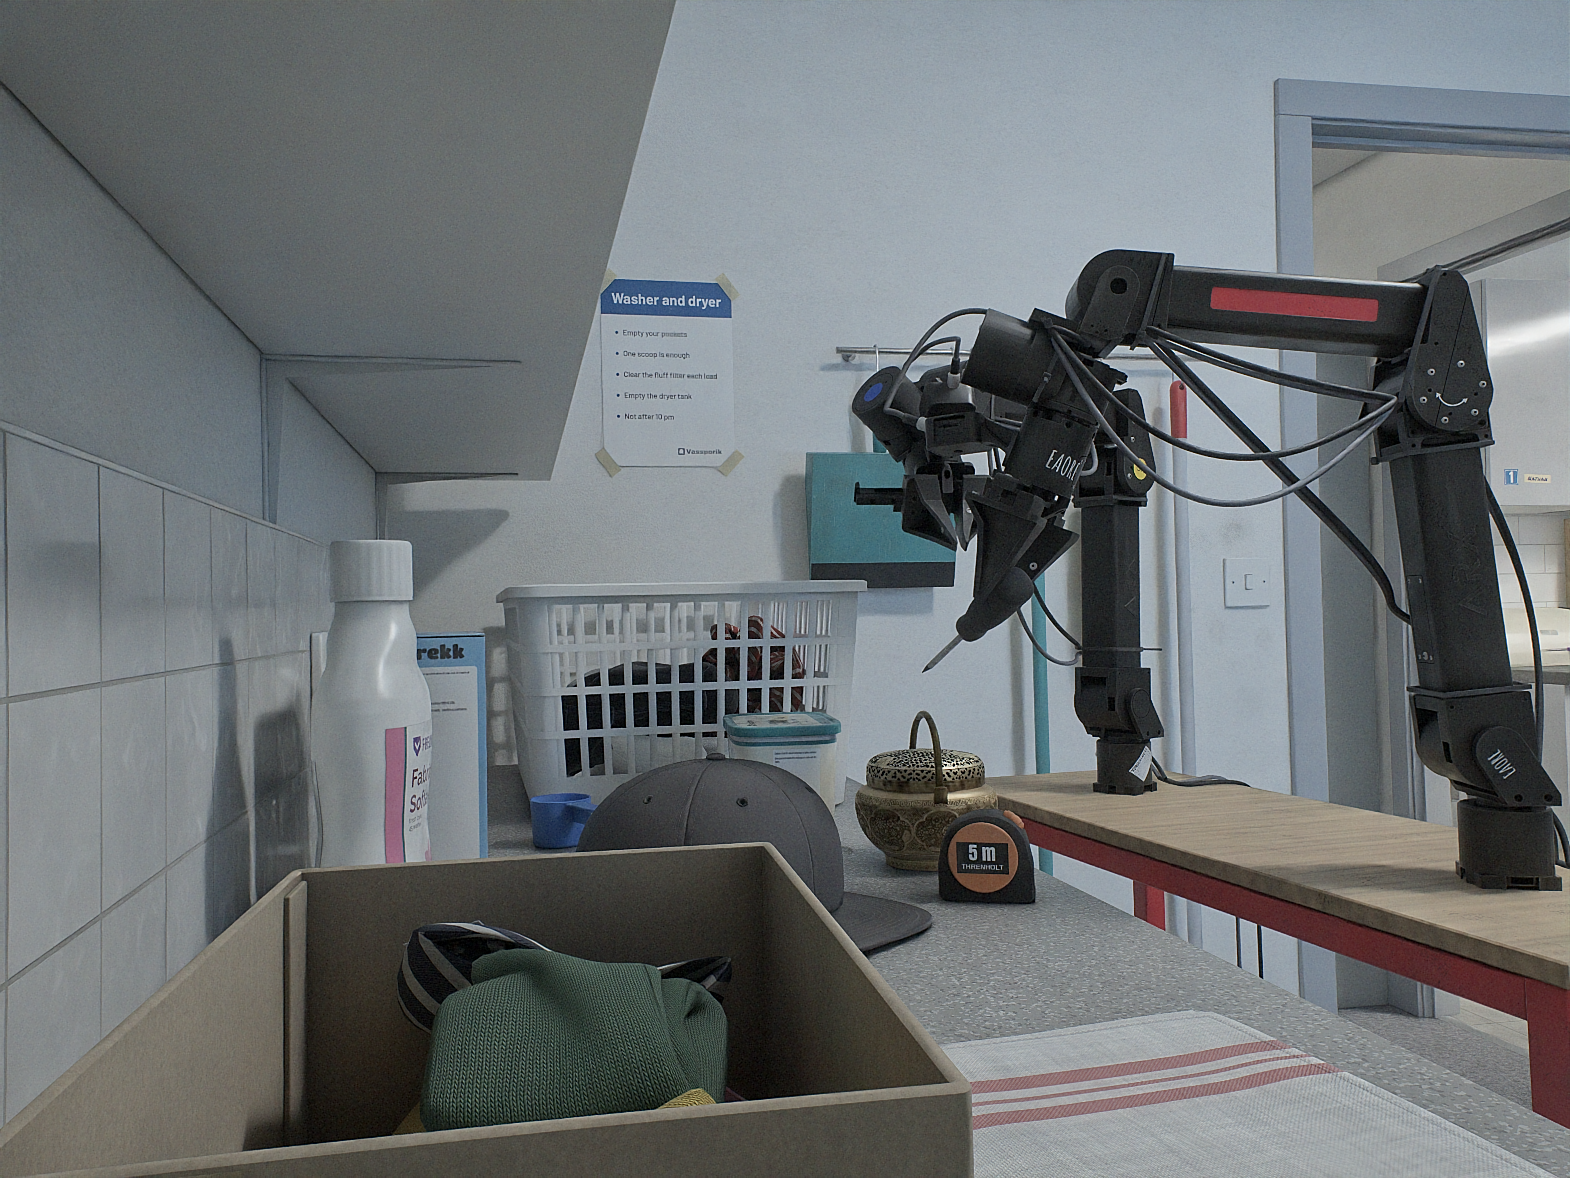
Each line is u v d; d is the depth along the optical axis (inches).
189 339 28.78
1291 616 85.71
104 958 21.35
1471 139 91.82
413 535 73.46
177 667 26.01
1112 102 84.24
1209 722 84.78
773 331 78.63
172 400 27.22
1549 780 35.41
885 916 34.30
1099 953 31.41
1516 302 155.02
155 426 25.89
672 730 52.85
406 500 73.42
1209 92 85.87
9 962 17.46
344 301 30.88
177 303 27.84
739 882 20.00
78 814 20.14
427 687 31.43
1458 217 125.77
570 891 19.55
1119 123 84.32
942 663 80.62
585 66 17.95
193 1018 13.74
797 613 65.73
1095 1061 23.31
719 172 78.10
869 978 12.76
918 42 81.25
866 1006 12.88
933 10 81.53
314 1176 8.95
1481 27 90.76
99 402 22.46
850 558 76.99
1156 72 85.01
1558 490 155.75
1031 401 37.46
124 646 22.56
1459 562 36.24
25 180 19.39
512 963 14.97
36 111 19.39
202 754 27.96
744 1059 19.95
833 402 79.40
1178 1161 19.30
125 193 23.02
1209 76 85.89
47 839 18.84
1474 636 36.17
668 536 76.83
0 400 18.20
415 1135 9.14
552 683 51.48
